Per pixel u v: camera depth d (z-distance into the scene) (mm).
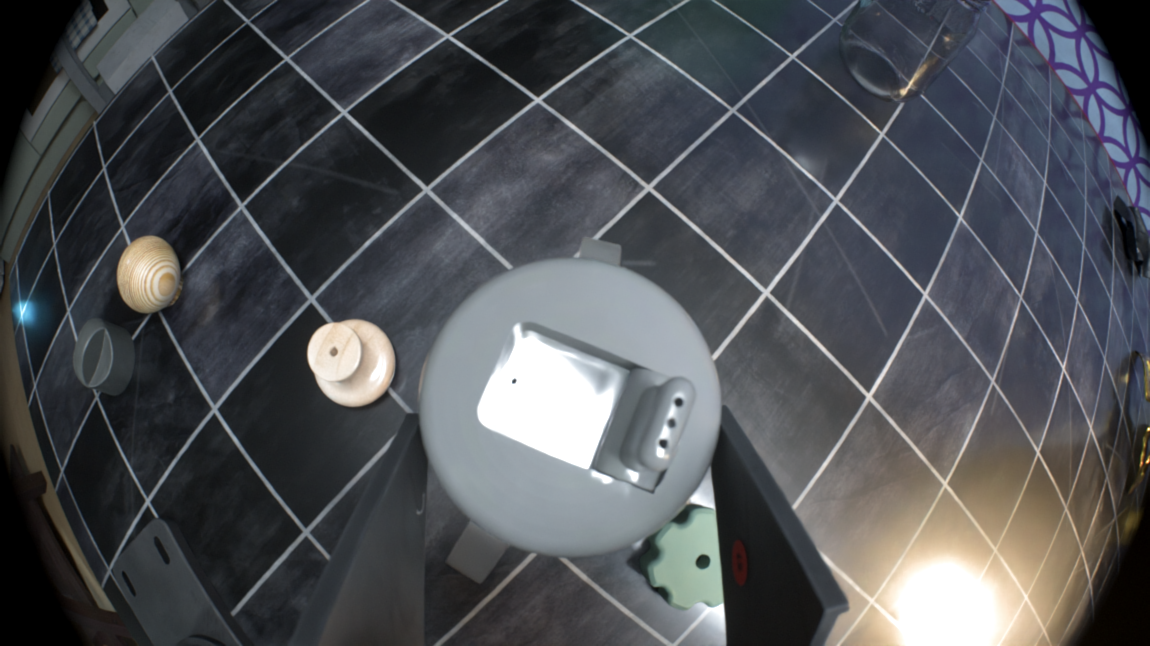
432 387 115
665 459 90
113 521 178
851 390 230
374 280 225
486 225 236
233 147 238
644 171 249
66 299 205
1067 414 239
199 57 256
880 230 254
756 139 261
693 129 259
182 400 202
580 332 117
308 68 254
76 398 192
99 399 194
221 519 190
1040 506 220
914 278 249
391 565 92
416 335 221
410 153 243
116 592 165
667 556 187
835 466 220
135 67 856
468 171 242
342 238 229
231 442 200
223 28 263
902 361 236
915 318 243
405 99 251
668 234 242
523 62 262
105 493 181
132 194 227
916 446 225
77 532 169
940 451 225
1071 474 228
